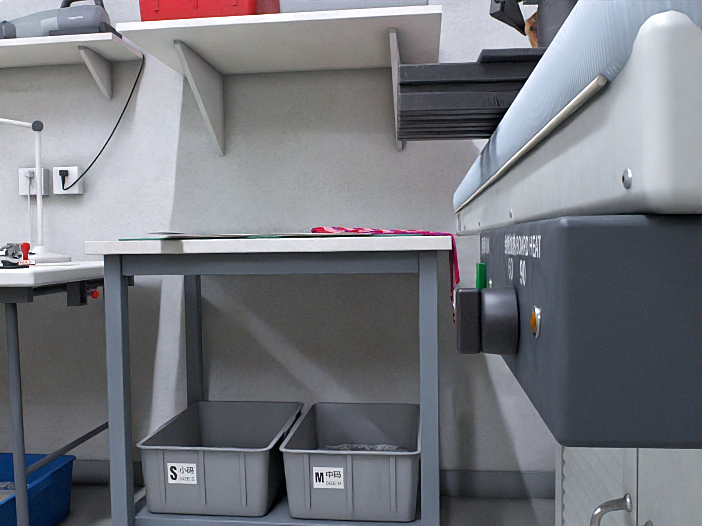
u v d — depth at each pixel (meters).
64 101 2.104
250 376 2.064
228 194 2.052
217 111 1.983
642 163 0.198
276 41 1.706
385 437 1.909
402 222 1.993
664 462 0.634
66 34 1.910
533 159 0.395
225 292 2.064
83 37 1.859
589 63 0.241
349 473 1.489
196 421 1.934
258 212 2.043
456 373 1.990
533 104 0.360
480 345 0.299
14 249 1.471
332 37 1.679
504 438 1.980
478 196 0.801
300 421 1.740
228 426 1.964
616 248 0.203
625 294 0.203
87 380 2.128
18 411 1.482
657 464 0.653
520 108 0.407
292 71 2.011
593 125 0.254
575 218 0.205
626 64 0.211
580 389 0.205
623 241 0.202
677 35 0.189
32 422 2.155
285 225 2.034
